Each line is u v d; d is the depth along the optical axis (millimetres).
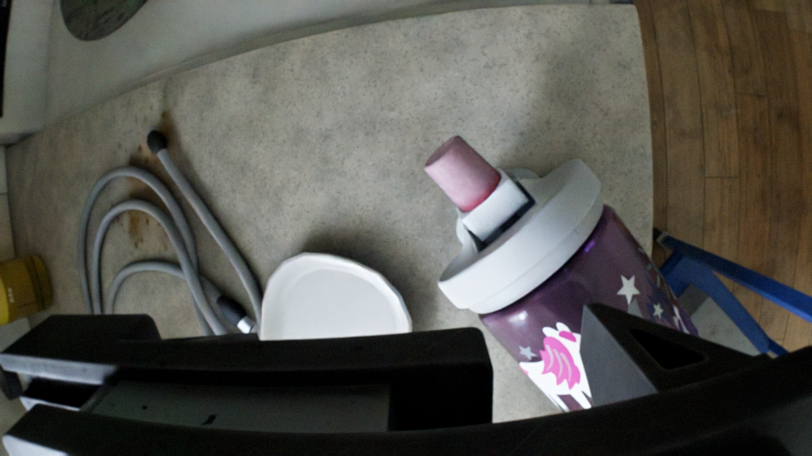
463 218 150
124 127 260
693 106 890
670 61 888
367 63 204
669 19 865
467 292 137
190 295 241
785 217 845
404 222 212
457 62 192
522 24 180
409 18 195
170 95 243
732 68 834
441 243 209
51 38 310
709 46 843
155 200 260
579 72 176
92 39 286
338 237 224
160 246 264
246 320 240
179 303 267
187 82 237
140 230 269
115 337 53
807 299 351
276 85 220
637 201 178
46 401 50
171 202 245
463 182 144
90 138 275
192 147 243
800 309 355
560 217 120
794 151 808
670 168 937
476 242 154
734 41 815
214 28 249
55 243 313
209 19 250
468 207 150
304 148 221
